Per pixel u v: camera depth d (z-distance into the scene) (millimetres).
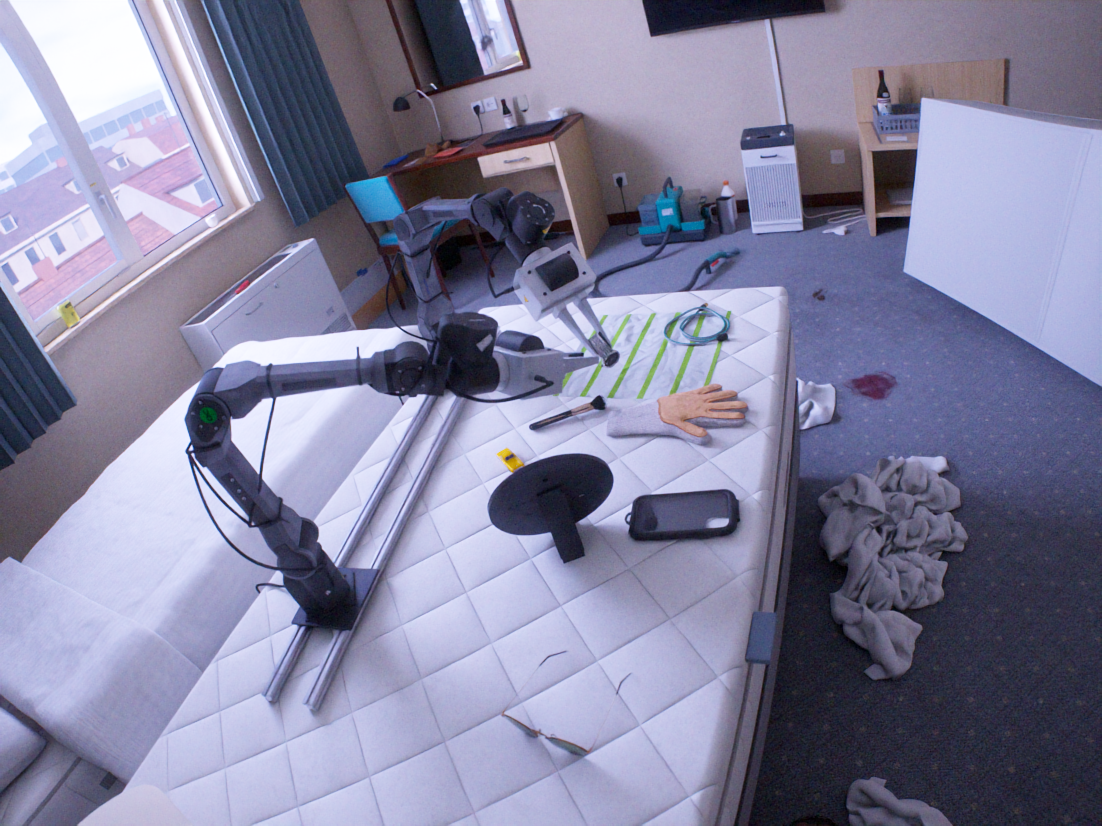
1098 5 2238
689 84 3254
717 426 1143
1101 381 1612
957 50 2576
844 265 2801
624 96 3427
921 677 1229
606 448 1183
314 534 965
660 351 1398
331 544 1175
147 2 2389
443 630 938
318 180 3288
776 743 1234
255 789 768
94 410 2274
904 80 2775
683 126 3425
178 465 1769
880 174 3167
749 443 1082
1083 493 1421
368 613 1006
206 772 804
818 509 1729
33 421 1906
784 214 3166
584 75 3421
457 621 946
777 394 1179
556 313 1016
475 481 1211
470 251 4338
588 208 3663
